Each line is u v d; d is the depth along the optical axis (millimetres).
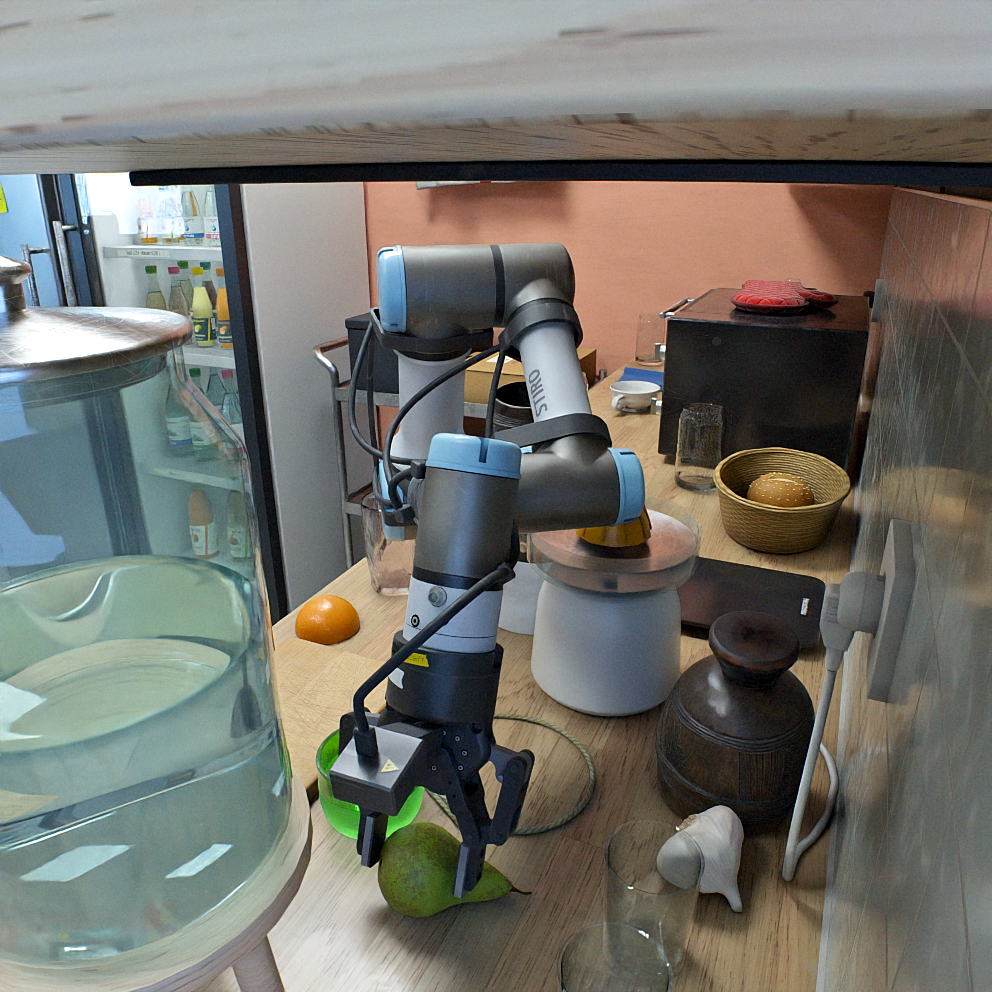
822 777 670
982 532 263
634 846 603
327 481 2466
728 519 1105
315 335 2296
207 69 64
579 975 502
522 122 57
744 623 599
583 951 519
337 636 871
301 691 763
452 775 514
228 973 502
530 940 527
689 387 1345
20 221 2193
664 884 569
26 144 76
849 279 1973
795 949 517
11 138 76
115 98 69
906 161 134
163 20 64
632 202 2124
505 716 748
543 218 2239
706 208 2053
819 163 139
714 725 580
